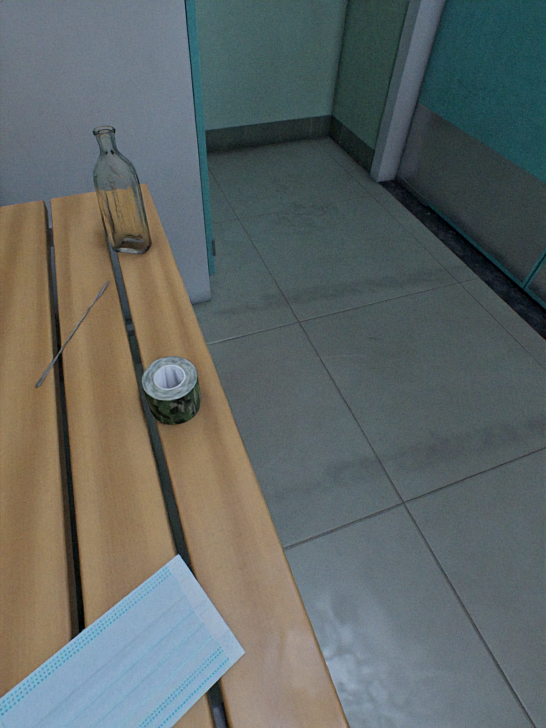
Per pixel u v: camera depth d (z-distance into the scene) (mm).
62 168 842
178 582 370
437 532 833
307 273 1338
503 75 1175
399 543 819
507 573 787
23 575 372
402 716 655
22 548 387
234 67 1647
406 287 1304
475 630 728
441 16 1321
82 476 432
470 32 1239
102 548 388
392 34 1431
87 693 319
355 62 1661
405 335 1174
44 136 790
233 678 328
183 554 800
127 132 834
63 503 417
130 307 593
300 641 344
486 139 1277
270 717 314
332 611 743
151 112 822
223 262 1366
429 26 1335
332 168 1792
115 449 452
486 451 949
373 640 716
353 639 717
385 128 1578
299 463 924
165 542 392
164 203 973
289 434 969
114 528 400
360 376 1079
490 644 716
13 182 830
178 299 604
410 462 929
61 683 324
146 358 534
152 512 410
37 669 330
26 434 462
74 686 323
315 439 962
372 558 800
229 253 1397
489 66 1208
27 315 579
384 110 1556
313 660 336
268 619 354
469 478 907
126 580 371
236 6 1505
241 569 379
